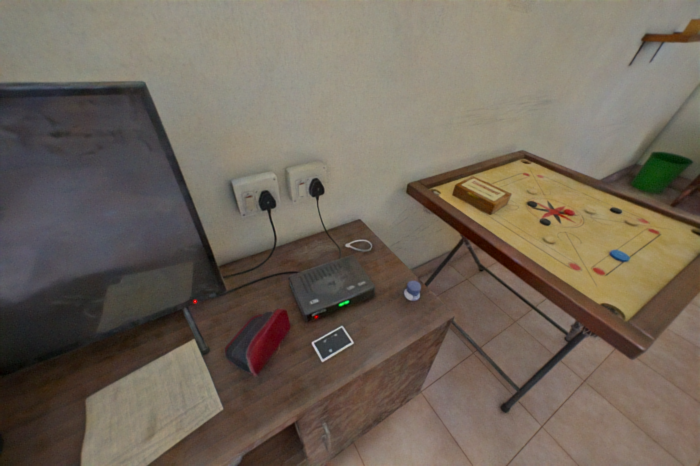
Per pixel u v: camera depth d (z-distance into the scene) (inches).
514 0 32.63
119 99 14.28
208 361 22.50
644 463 36.91
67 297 18.26
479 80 36.78
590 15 41.58
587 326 23.38
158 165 16.73
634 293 25.73
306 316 24.80
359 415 28.76
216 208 27.30
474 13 30.67
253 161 26.68
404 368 27.91
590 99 56.44
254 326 22.84
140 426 18.86
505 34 34.76
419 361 29.44
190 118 22.04
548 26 38.11
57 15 16.30
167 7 18.19
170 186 17.72
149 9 17.85
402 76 30.21
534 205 36.26
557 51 42.17
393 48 27.86
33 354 19.23
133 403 19.87
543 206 36.77
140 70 19.09
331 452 30.97
